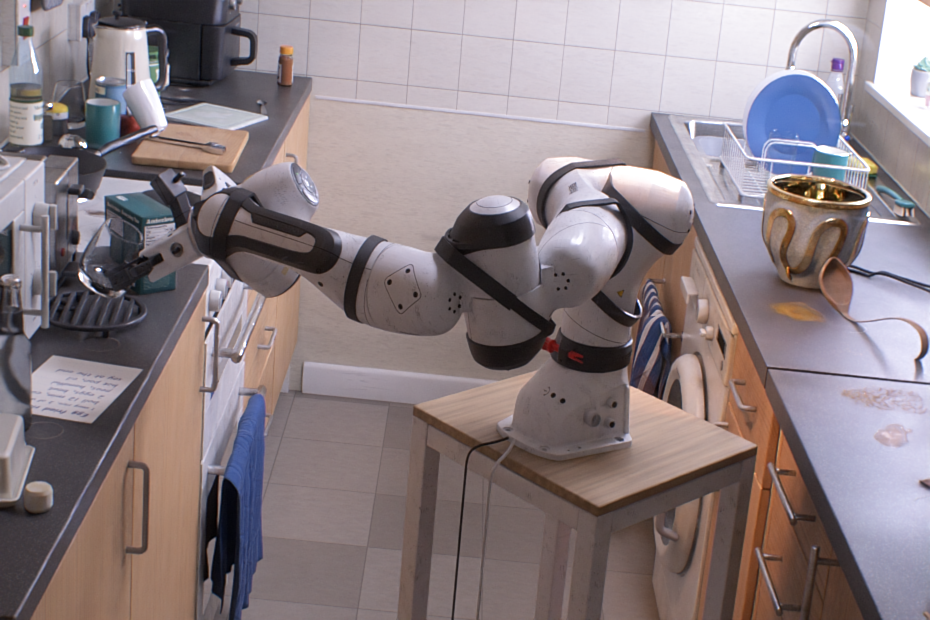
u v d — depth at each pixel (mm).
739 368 3010
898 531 2106
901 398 2576
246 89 4294
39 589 1787
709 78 4532
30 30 3348
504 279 2027
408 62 4532
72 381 2301
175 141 3572
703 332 3255
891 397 2572
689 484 2329
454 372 4809
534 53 4519
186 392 2745
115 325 2478
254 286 2247
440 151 4607
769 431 2695
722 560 2476
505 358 2066
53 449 2084
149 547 2502
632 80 4537
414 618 2533
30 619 1759
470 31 4503
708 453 2386
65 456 2068
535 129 4584
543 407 2330
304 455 4401
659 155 4448
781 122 3867
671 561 3363
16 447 1965
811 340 2802
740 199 3698
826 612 2283
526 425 2349
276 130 3884
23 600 1726
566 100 4557
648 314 3926
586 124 4574
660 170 4400
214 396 3080
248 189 2280
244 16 4500
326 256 2078
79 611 2025
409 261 2046
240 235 2143
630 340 2386
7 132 3537
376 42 4516
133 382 2321
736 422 3002
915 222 3645
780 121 3866
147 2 4175
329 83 4553
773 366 2657
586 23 4491
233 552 3252
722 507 2460
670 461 2344
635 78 4535
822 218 3003
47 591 1843
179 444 2715
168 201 2341
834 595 2247
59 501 1948
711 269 3386
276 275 2232
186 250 2326
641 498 2246
